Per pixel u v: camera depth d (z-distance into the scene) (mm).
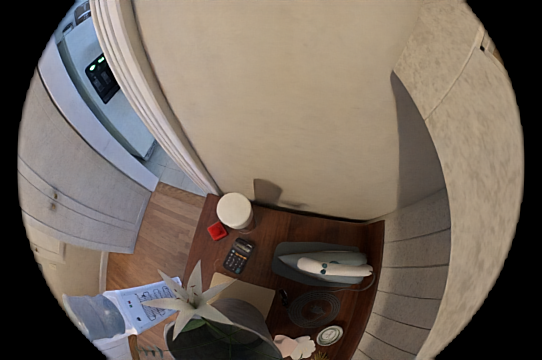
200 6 75
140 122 1236
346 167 244
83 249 572
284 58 117
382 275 316
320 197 389
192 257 414
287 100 159
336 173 268
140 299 446
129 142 1145
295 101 157
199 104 187
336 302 356
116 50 88
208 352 179
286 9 77
